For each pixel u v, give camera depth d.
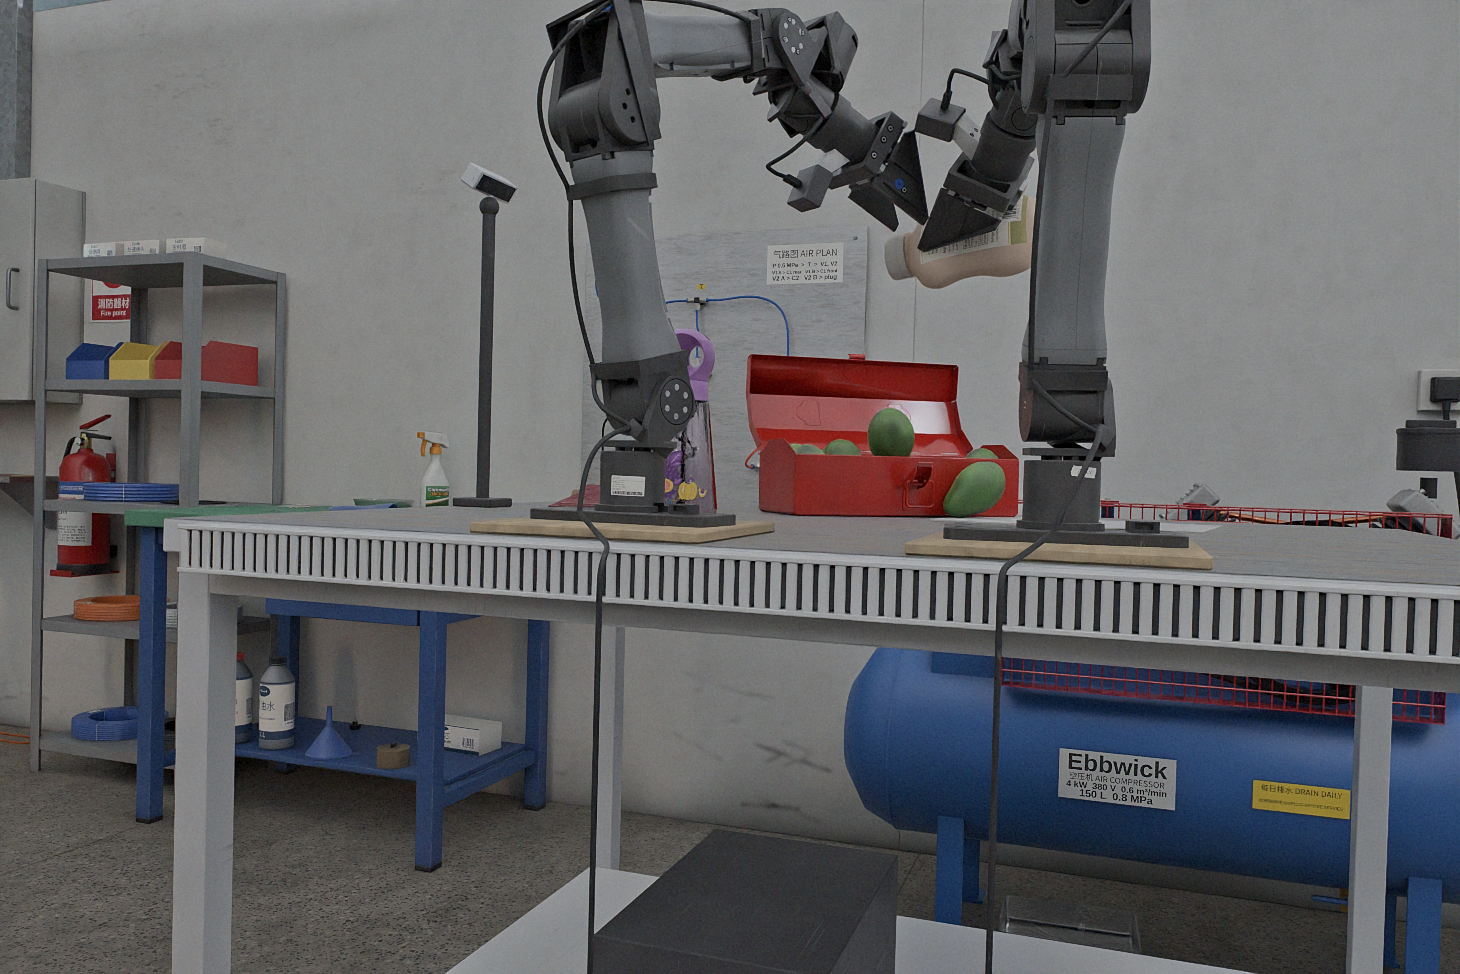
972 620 0.794
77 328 3.665
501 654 3.162
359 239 3.317
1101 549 0.823
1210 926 2.363
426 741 2.553
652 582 0.877
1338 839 1.914
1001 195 1.170
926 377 1.787
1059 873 2.654
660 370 1.023
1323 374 2.459
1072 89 0.846
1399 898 2.416
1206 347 2.538
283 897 2.389
